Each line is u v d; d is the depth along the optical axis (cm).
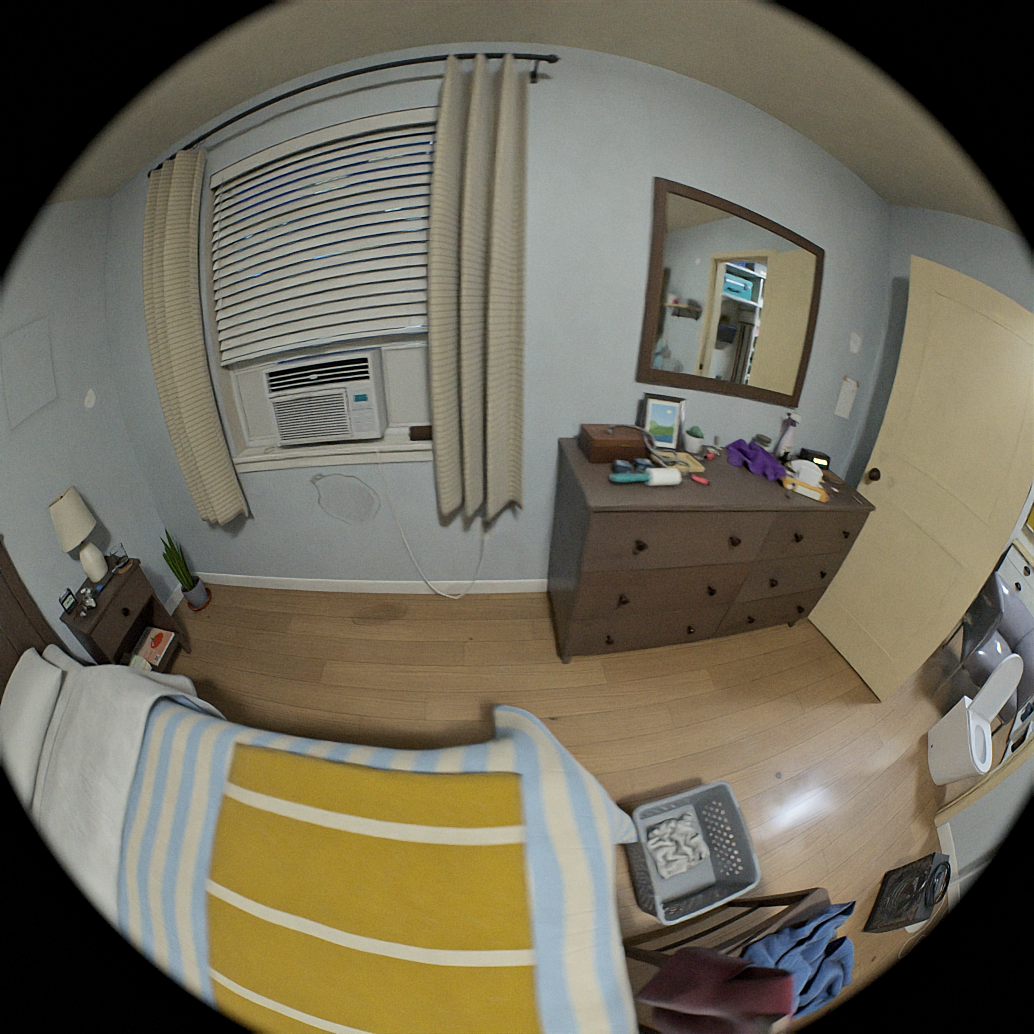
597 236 88.8
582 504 101.5
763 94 34.1
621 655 144.8
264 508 135.7
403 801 43.5
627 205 81.7
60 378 42.8
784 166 61.4
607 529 97.0
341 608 158.3
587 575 106.7
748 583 118.6
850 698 109.5
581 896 32.6
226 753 42.9
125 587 78.5
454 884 33.0
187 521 133.7
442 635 150.9
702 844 70.9
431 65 41.4
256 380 111.3
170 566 124.1
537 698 127.4
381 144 63.6
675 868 66.9
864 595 118.9
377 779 45.7
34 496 37.4
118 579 75.9
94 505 78.4
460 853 37.4
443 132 52.9
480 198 72.6
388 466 131.4
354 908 26.1
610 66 43.7
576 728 116.7
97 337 59.7
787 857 59.8
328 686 122.3
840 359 111.4
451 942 24.1
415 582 166.7
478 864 36.2
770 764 94.3
